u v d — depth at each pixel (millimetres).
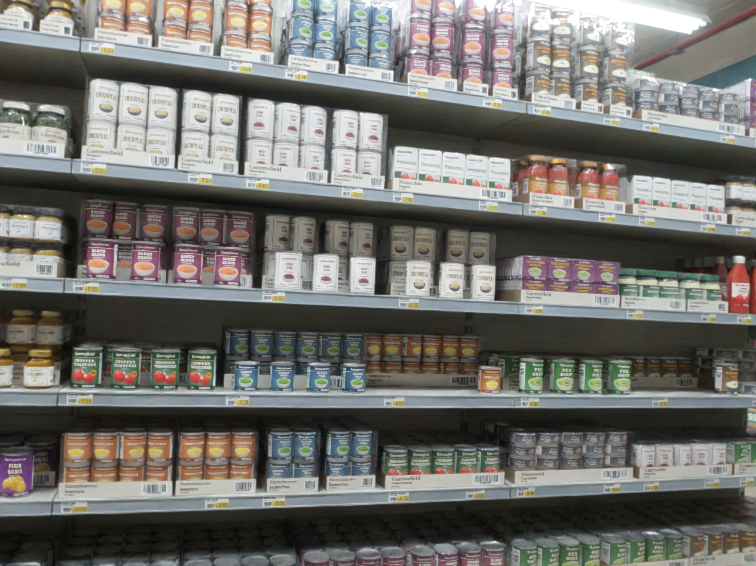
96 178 1815
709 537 2266
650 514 2463
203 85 1997
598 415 2606
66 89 2076
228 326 2209
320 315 2297
